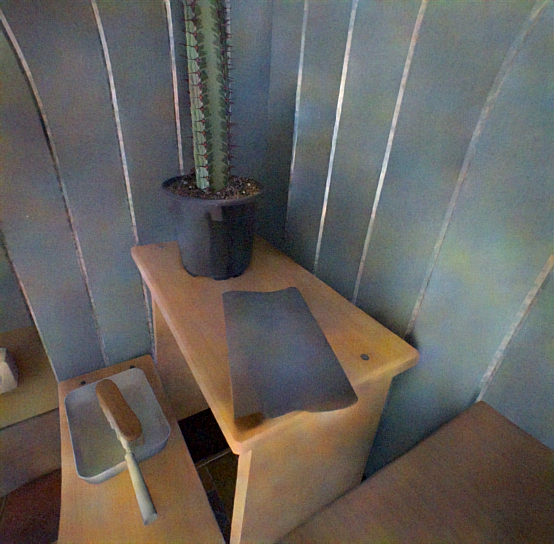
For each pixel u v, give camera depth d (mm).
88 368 649
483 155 309
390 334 387
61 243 521
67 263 540
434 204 361
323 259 549
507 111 288
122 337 656
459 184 336
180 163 560
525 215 291
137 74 471
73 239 529
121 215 549
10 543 627
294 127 542
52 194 485
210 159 411
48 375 623
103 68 450
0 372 541
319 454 381
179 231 445
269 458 323
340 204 487
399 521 253
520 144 284
